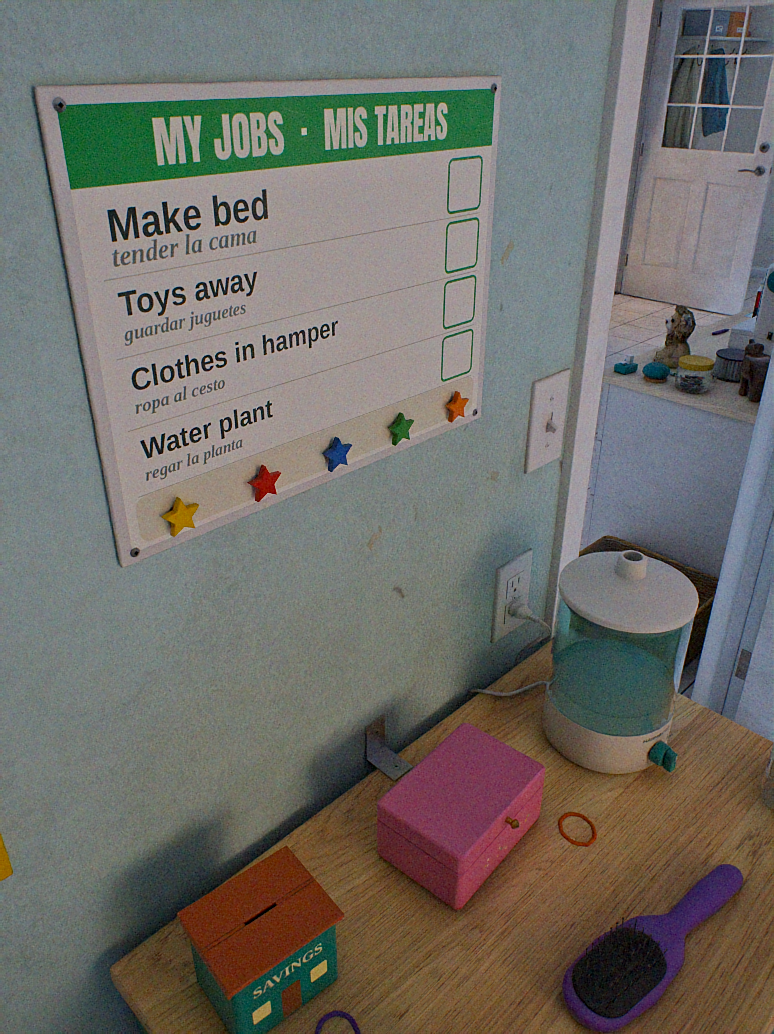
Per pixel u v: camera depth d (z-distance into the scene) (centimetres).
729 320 302.7
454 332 79.3
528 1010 70.2
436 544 90.6
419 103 66.3
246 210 58.4
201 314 58.8
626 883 80.9
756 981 72.3
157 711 69.8
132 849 73.4
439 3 65.0
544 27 74.4
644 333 545.4
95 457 57.4
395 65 64.1
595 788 91.5
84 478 57.4
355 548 81.0
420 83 65.7
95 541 59.8
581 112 82.4
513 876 81.6
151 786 72.4
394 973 73.0
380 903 79.1
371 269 68.8
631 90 84.7
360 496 78.8
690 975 72.8
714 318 576.4
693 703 103.5
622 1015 68.1
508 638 110.2
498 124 73.7
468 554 95.9
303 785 88.6
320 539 76.9
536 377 93.2
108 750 67.5
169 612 67.0
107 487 58.4
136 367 56.6
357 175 64.4
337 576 80.5
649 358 264.6
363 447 75.8
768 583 196.4
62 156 48.4
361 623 85.9
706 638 214.6
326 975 70.9
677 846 84.7
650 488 255.0
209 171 55.4
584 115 82.9
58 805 65.8
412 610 91.7
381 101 63.5
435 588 93.5
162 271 55.5
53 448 55.0
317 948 68.3
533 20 73.1
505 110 74.6
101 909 73.3
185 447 61.8
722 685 214.1
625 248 622.3
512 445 94.5
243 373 63.2
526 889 80.4
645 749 91.6
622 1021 68.1
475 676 107.3
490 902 79.1
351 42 60.5
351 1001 70.9
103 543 60.3
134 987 72.0
